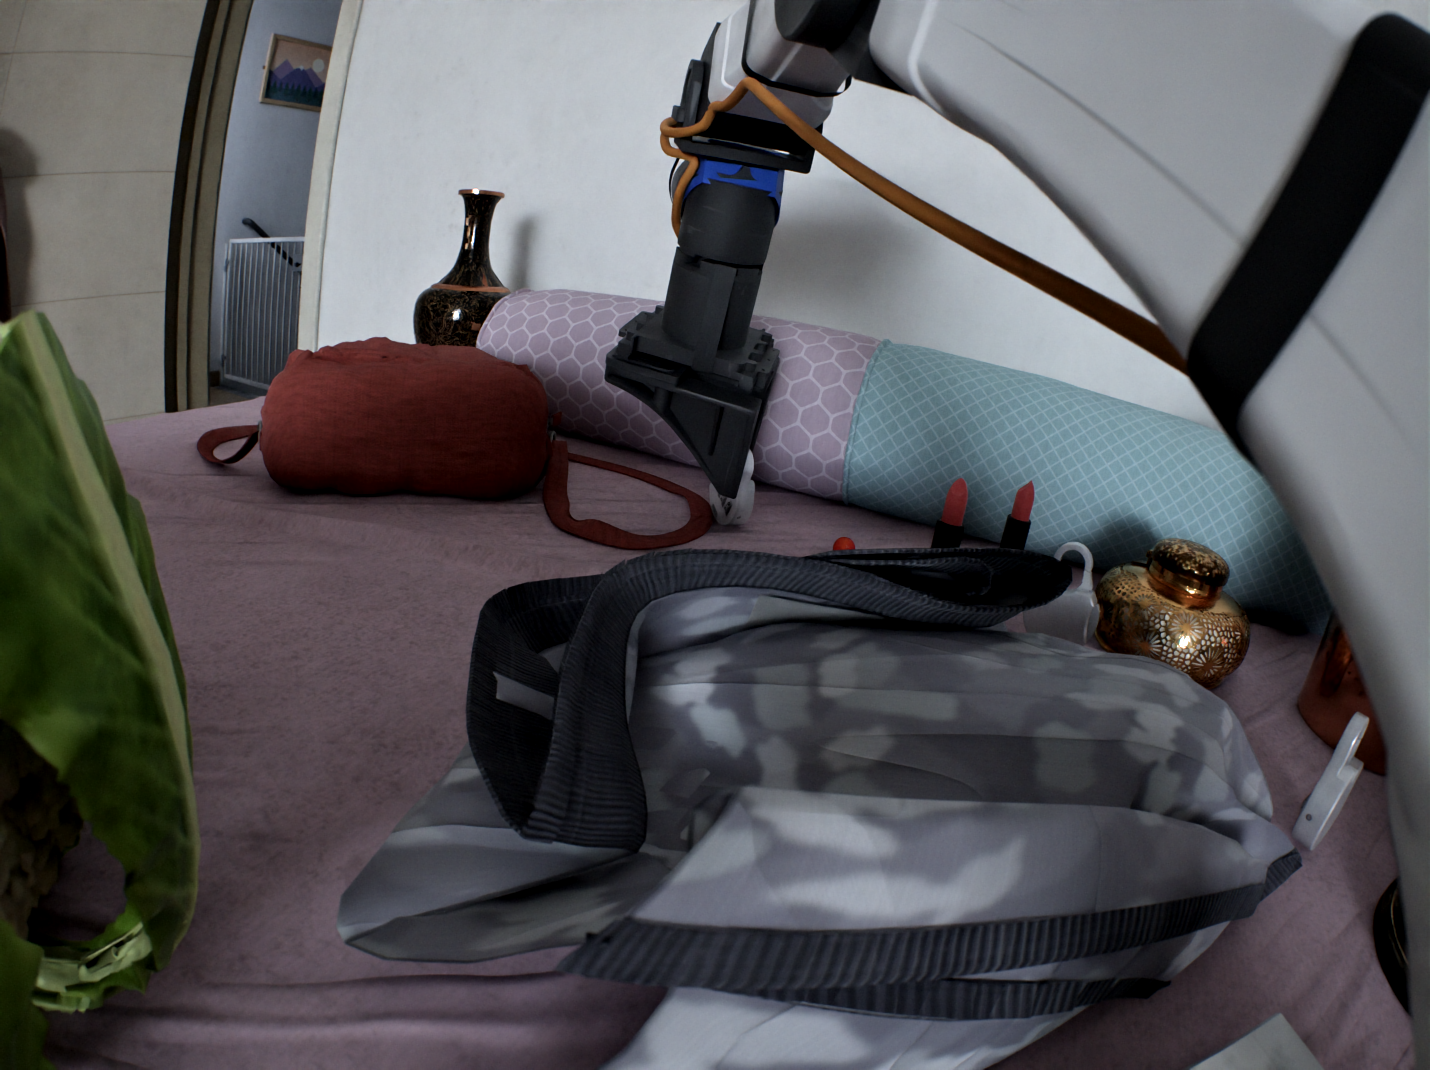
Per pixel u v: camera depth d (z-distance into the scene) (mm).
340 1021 126
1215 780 185
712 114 343
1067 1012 127
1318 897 180
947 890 124
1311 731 305
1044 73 89
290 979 133
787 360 580
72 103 950
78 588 76
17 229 952
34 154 920
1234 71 53
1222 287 61
